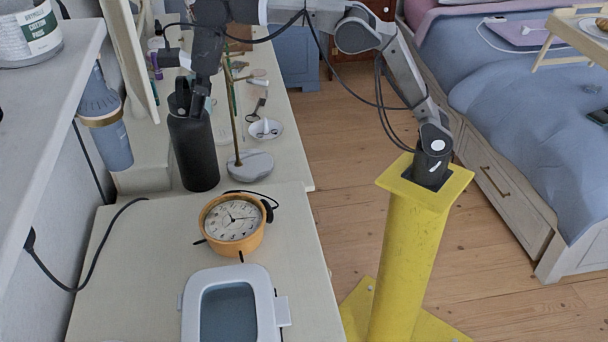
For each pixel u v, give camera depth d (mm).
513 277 1752
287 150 1144
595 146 1471
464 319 1613
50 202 720
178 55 830
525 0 2455
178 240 808
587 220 1432
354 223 1977
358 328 1573
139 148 1013
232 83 836
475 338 1556
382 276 1195
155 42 1340
